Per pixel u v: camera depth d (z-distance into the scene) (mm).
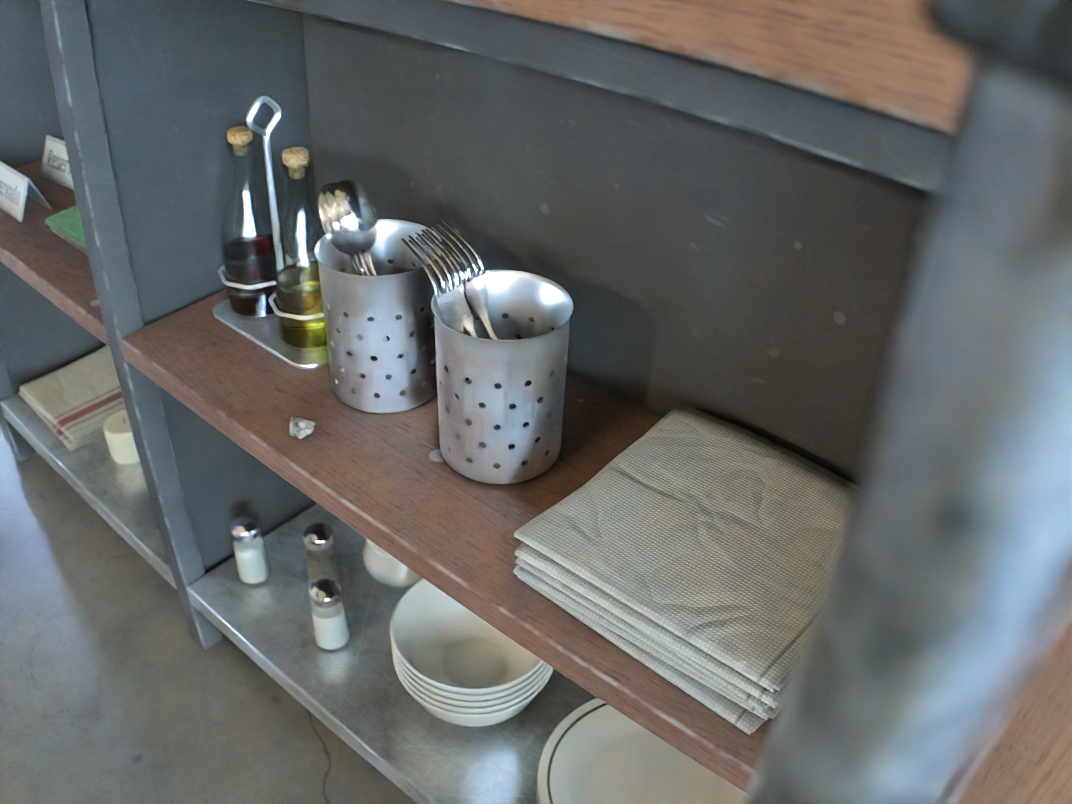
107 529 1299
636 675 574
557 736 859
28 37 1152
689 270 709
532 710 949
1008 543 97
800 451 714
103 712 1048
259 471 1104
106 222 802
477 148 798
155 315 900
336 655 995
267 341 856
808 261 637
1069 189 76
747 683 526
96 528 1299
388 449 743
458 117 796
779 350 687
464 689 841
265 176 935
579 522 621
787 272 653
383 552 1029
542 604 619
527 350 644
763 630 549
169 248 881
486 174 805
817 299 646
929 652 109
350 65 856
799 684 135
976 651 106
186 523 1028
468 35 416
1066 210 77
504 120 763
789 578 585
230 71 848
